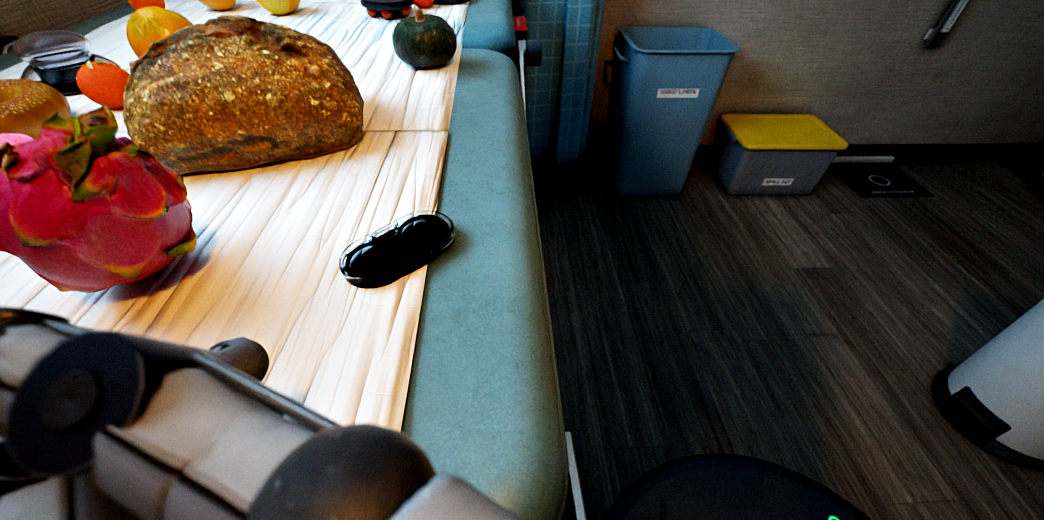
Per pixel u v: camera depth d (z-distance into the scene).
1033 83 1.768
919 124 1.870
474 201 0.321
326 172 0.339
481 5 0.733
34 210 0.174
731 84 1.699
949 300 1.358
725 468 0.710
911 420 1.060
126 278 0.219
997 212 1.713
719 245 1.525
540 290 0.275
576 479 0.207
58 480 0.060
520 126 0.432
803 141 1.614
